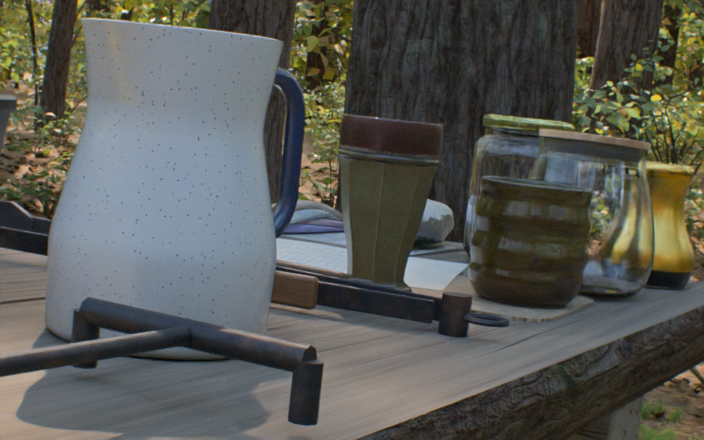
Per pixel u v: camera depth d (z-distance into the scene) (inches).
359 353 27.15
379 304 31.06
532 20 108.42
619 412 39.31
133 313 21.12
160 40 23.75
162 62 23.85
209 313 24.27
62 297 24.60
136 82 24.00
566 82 112.14
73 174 24.91
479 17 107.82
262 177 25.41
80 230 24.24
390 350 27.87
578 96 362.36
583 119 340.58
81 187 24.52
